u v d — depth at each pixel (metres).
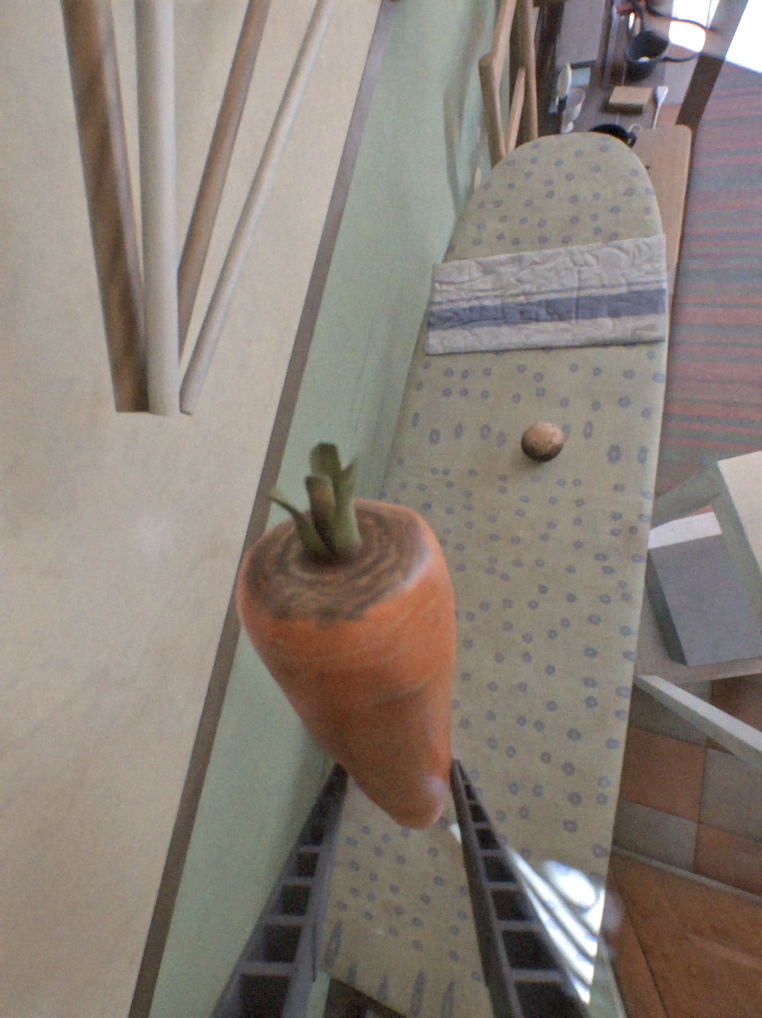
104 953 0.274
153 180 0.135
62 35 0.174
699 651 0.877
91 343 0.206
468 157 0.870
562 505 0.480
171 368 0.155
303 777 0.550
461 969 0.425
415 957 0.438
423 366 0.565
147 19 0.122
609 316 0.503
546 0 0.879
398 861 0.460
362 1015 0.441
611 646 0.442
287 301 0.355
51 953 0.237
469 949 0.426
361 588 0.092
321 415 0.442
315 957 0.108
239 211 0.286
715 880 1.043
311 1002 0.579
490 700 0.464
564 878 0.415
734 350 1.248
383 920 0.453
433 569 0.101
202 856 0.362
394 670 0.094
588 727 0.433
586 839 0.417
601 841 0.415
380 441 0.630
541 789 0.434
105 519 0.229
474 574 0.494
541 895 0.417
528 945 0.106
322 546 0.097
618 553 0.456
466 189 0.897
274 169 0.182
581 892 0.410
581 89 1.244
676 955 0.794
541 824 0.429
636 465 0.468
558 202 0.551
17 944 0.217
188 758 0.326
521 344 0.526
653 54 1.268
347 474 0.085
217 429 0.300
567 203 0.547
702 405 1.246
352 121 0.406
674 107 1.449
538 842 0.426
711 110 1.402
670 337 1.307
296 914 0.119
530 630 0.466
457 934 0.431
